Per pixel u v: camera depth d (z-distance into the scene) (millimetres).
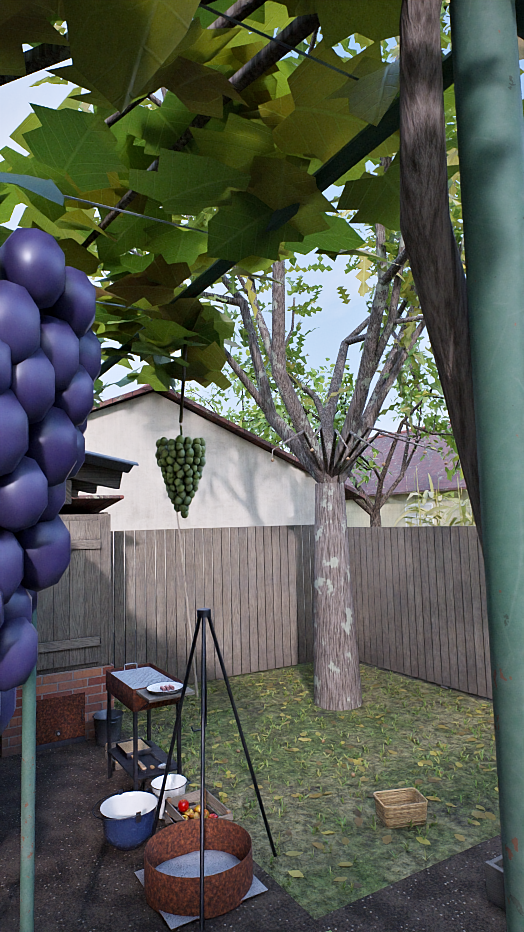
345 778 4246
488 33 432
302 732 5223
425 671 6678
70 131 681
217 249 951
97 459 2455
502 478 405
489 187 424
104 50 249
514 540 399
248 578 7315
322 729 5294
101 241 1109
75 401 143
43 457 135
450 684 6371
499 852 3288
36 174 905
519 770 388
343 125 751
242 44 806
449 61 599
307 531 7849
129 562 6552
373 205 795
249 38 804
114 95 267
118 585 6463
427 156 450
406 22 436
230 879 2862
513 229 417
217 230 928
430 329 479
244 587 7272
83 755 4845
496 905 2842
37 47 646
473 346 434
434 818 3678
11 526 127
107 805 3565
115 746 4829
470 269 435
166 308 1142
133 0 233
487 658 5964
